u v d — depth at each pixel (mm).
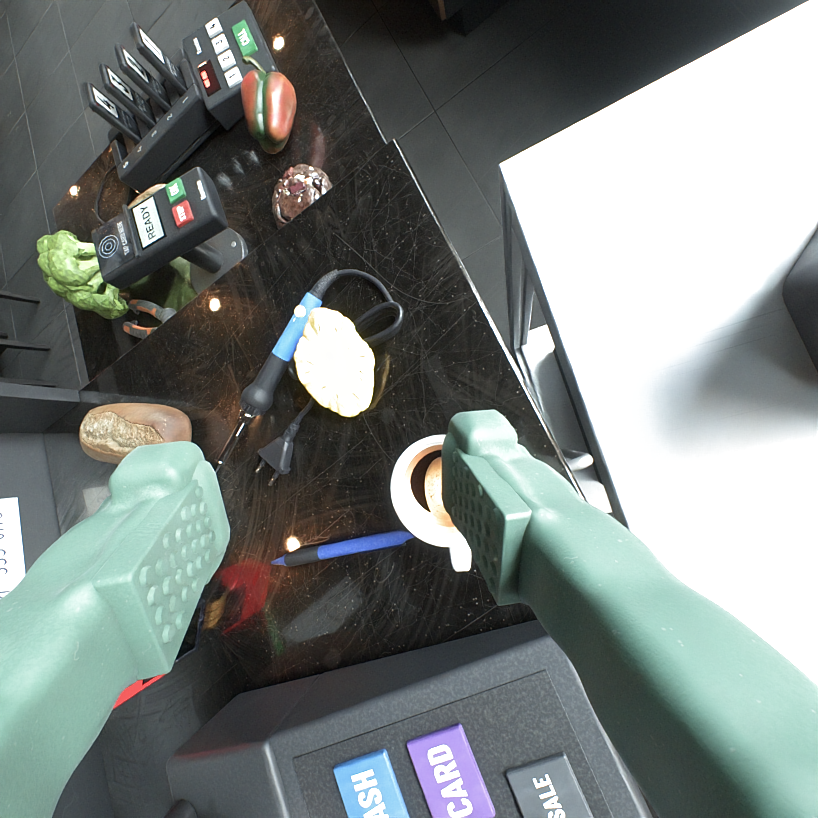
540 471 74
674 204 293
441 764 188
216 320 344
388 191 281
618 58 1037
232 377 331
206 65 524
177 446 75
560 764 179
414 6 1309
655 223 297
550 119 1099
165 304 585
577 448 879
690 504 276
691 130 291
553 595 52
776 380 261
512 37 1161
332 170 474
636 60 1019
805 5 269
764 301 267
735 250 275
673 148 295
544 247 329
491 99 1175
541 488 68
